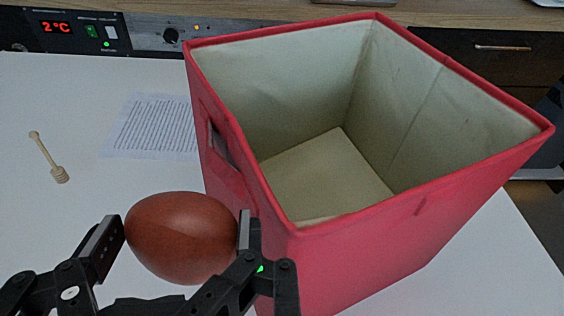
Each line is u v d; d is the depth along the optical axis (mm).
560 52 1070
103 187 553
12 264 454
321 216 504
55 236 487
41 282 160
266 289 166
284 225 205
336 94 526
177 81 780
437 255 514
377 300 458
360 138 558
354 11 899
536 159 1585
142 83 763
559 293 488
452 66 367
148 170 586
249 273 158
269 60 420
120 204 533
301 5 887
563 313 468
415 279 484
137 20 897
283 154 567
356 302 440
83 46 942
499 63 1084
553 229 1545
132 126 661
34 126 639
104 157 598
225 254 194
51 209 517
